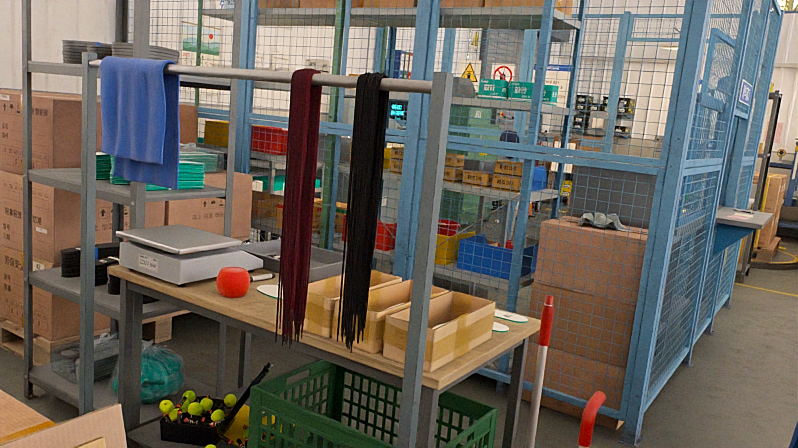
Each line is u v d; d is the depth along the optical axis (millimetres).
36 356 3011
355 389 2179
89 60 1845
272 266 2148
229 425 2232
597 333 2918
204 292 1868
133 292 2073
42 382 2634
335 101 3594
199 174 2457
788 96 9601
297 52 5997
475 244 3261
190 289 1884
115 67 1762
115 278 2443
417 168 3261
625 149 10925
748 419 3169
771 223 7015
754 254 7470
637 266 2794
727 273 5004
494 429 1901
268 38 5673
